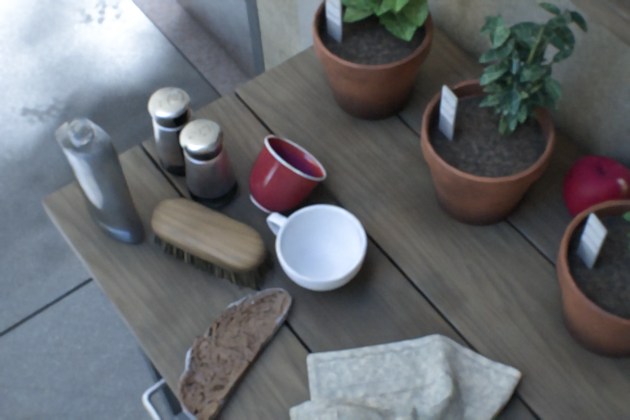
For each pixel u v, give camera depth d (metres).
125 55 2.490
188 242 1.076
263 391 1.025
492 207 1.083
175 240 1.082
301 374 1.035
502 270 1.098
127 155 1.214
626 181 1.082
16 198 2.244
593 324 0.963
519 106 1.021
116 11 2.584
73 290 2.101
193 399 1.008
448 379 0.984
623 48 1.047
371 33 1.177
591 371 1.024
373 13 1.198
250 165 1.198
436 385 1.002
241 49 2.346
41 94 2.425
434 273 1.099
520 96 1.017
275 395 1.022
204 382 1.020
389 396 1.011
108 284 1.108
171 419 1.919
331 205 1.159
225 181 1.133
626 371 1.022
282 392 1.024
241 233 1.077
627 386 1.013
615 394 1.008
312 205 1.160
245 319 1.062
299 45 1.809
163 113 1.105
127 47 2.506
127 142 2.326
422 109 1.239
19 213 2.219
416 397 1.009
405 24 1.128
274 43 1.911
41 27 2.561
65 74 2.461
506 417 0.999
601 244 0.937
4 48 2.522
